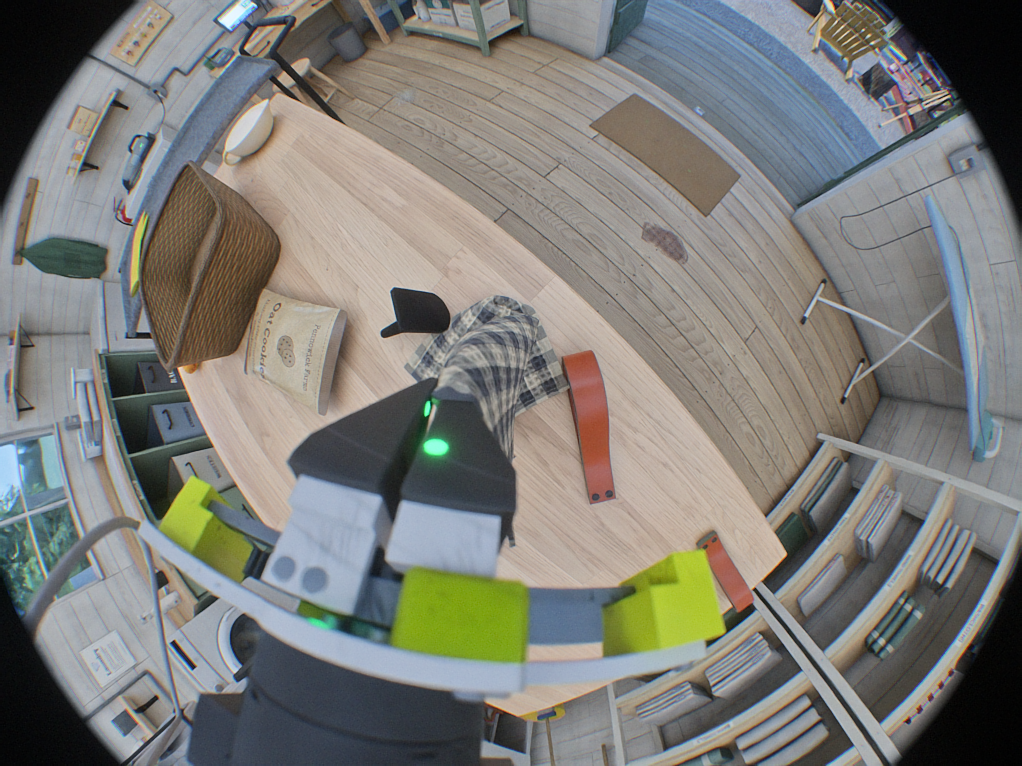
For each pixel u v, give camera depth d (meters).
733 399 1.111
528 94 1.057
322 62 1.095
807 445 1.065
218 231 0.206
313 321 0.298
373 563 0.058
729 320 1.078
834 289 0.948
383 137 1.168
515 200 1.140
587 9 0.628
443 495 0.058
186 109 0.571
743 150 0.940
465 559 0.052
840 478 0.822
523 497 0.329
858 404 0.979
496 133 1.107
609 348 0.301
